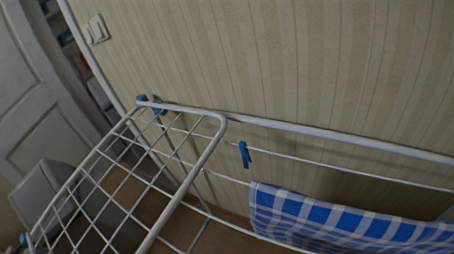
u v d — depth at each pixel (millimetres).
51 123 1055
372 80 219
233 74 353
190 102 483
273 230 343
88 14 406
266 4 226
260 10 237
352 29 189
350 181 394
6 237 787
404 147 215
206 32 309
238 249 938
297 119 353
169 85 474
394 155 274
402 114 218
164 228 1125
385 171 312
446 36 103
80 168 381
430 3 95
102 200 924
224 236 1015
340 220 189
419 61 153
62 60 1049
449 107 149
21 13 608
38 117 948
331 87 268
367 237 171
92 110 1390
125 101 687
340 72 242
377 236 162
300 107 330
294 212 228
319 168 421
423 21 117
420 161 240
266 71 312
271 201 245
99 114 1460
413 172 265
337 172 397
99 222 710
